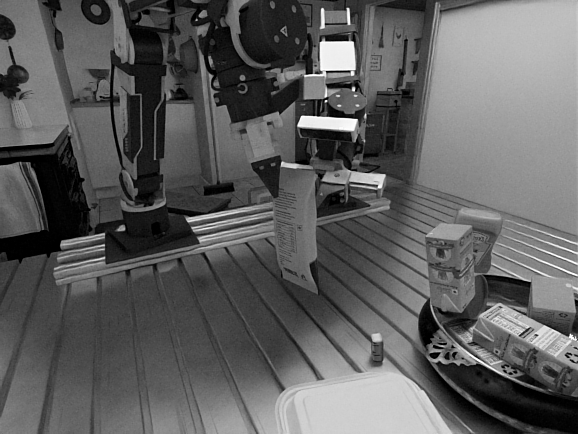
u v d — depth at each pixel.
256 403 0.401
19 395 0.415
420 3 4.335
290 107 3.772
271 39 0.305
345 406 0.326
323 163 0.513
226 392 0.416
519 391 0.342
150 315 0.554
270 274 0.667
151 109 0.588
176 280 0.651
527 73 0.843
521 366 0.380
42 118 2.415
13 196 1.654
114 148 3.092
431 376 0.435
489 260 0.582
